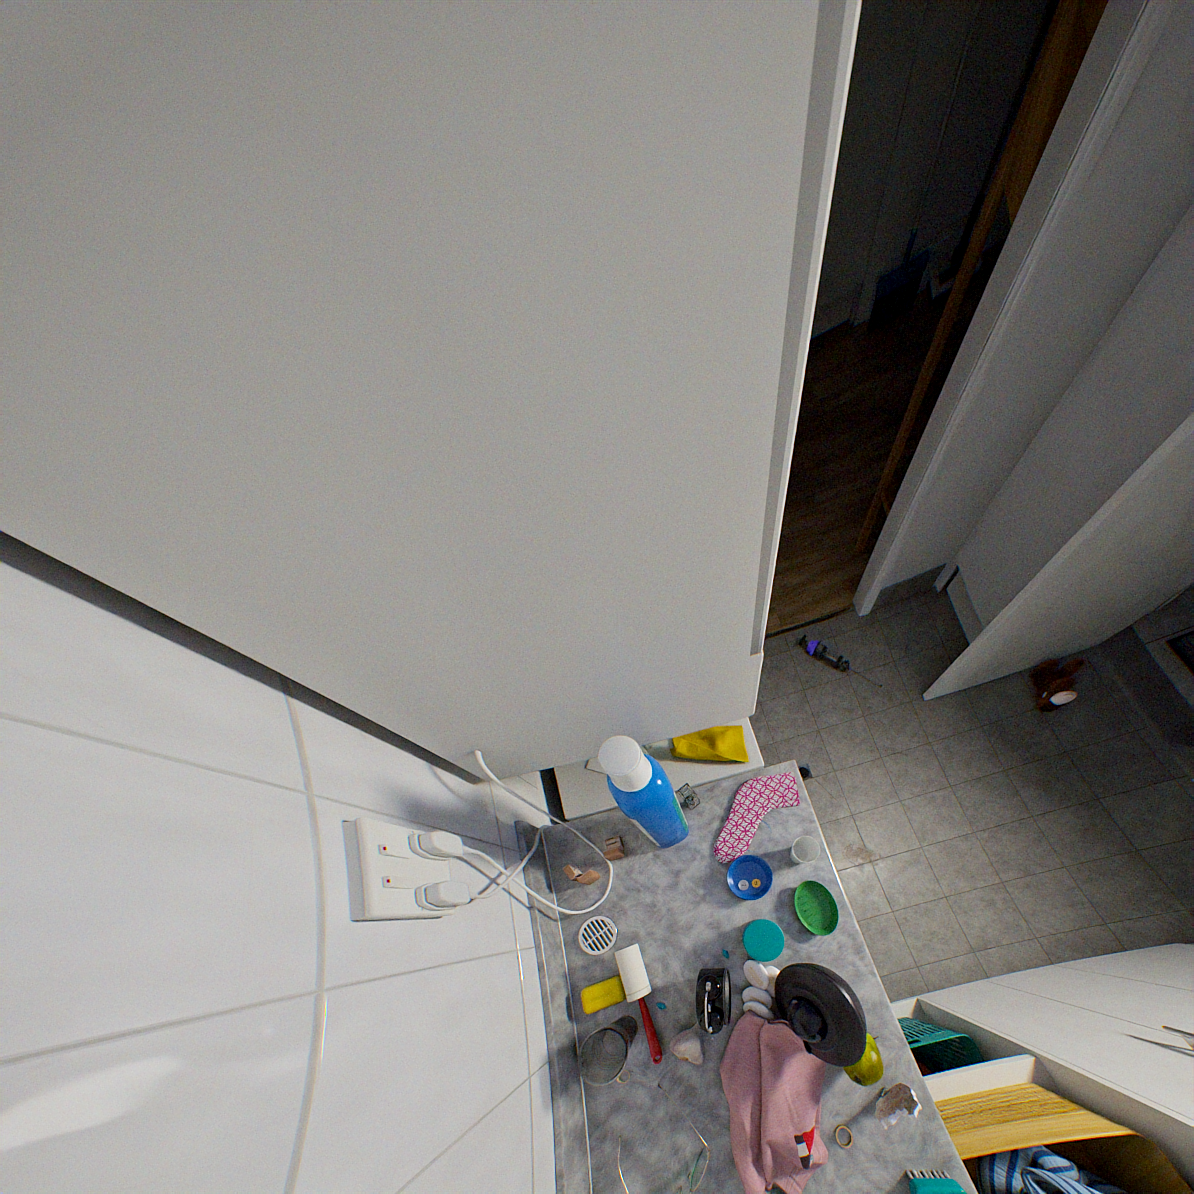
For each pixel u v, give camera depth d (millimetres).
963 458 1376
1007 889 1485
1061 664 1714
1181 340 1162
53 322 189
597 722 419
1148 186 1115
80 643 255
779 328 210
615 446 220
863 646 1765
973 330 1192
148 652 273
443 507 228
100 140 167
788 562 1876
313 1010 268
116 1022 216
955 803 1574
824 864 597
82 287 184
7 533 238
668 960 561
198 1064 229
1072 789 1581
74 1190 204
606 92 167
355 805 332
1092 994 1056
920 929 1448
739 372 215
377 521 231
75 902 218
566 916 579
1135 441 1219
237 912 253
